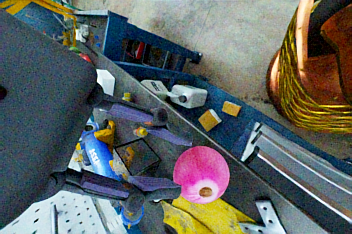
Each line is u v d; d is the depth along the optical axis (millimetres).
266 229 130
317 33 300
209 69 1063
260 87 820
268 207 125
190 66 1187
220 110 859
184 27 1151
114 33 511
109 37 507
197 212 216
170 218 274
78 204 465
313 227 106
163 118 95
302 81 281
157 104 244
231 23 861
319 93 261
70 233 386
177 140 109
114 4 2064
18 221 390
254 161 172
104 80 335
